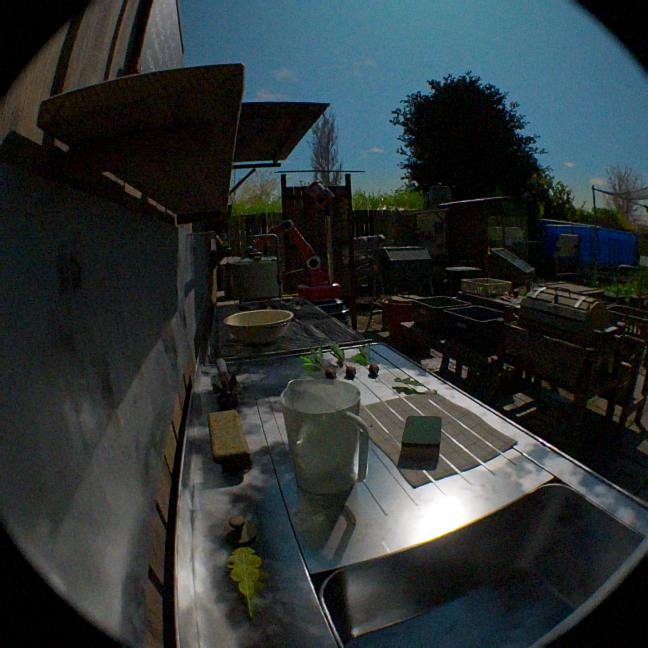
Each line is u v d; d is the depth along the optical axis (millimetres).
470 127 17311
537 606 336
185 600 235
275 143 3085
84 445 208
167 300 701
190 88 167
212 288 3140
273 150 3320
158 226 634
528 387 2559
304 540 381
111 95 152
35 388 153
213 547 356
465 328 2533
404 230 8941
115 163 212
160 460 431
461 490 453
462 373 3117
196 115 209
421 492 463
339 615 331
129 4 257
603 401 2156
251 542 372
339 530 399
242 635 225
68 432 186
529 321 2027
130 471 298
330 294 3052
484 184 18487
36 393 153
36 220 165
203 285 1858
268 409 761
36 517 111
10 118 115
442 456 545
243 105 1999
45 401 163
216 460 502
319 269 3123
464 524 382
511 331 1998
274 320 1456
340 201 4069
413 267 4807
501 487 441
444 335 2879
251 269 2387
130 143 212
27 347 150
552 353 1676
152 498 344
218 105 198
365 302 6791
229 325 1260
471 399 738
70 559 125
